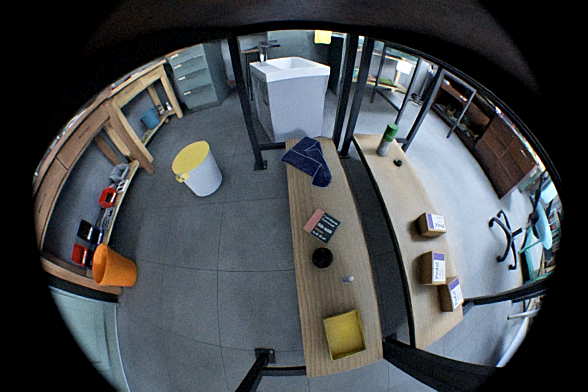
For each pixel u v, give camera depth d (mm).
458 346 295
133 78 593
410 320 388
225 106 1591
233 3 84
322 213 622
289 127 1010
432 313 364
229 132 1260
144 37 58
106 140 650
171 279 602
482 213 784
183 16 67
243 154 1090
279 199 884
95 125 339
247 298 598
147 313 453
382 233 765
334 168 760
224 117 1429
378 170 759
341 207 644
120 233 701
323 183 687
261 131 1242
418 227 577
